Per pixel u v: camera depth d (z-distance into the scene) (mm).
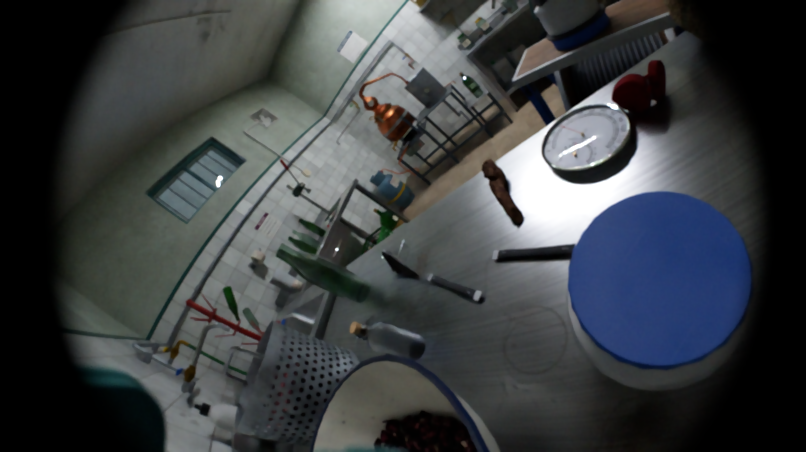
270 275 1578
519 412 135
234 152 1768
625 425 73
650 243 63
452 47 2058
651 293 55
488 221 303
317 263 1308
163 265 1009
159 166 1171
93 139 575
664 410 59
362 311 455
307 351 290
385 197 2845
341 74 2440
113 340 399
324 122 2863
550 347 150
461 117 2716
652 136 144
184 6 661
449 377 210
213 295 1199
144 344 531
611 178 174
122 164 919
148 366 441
